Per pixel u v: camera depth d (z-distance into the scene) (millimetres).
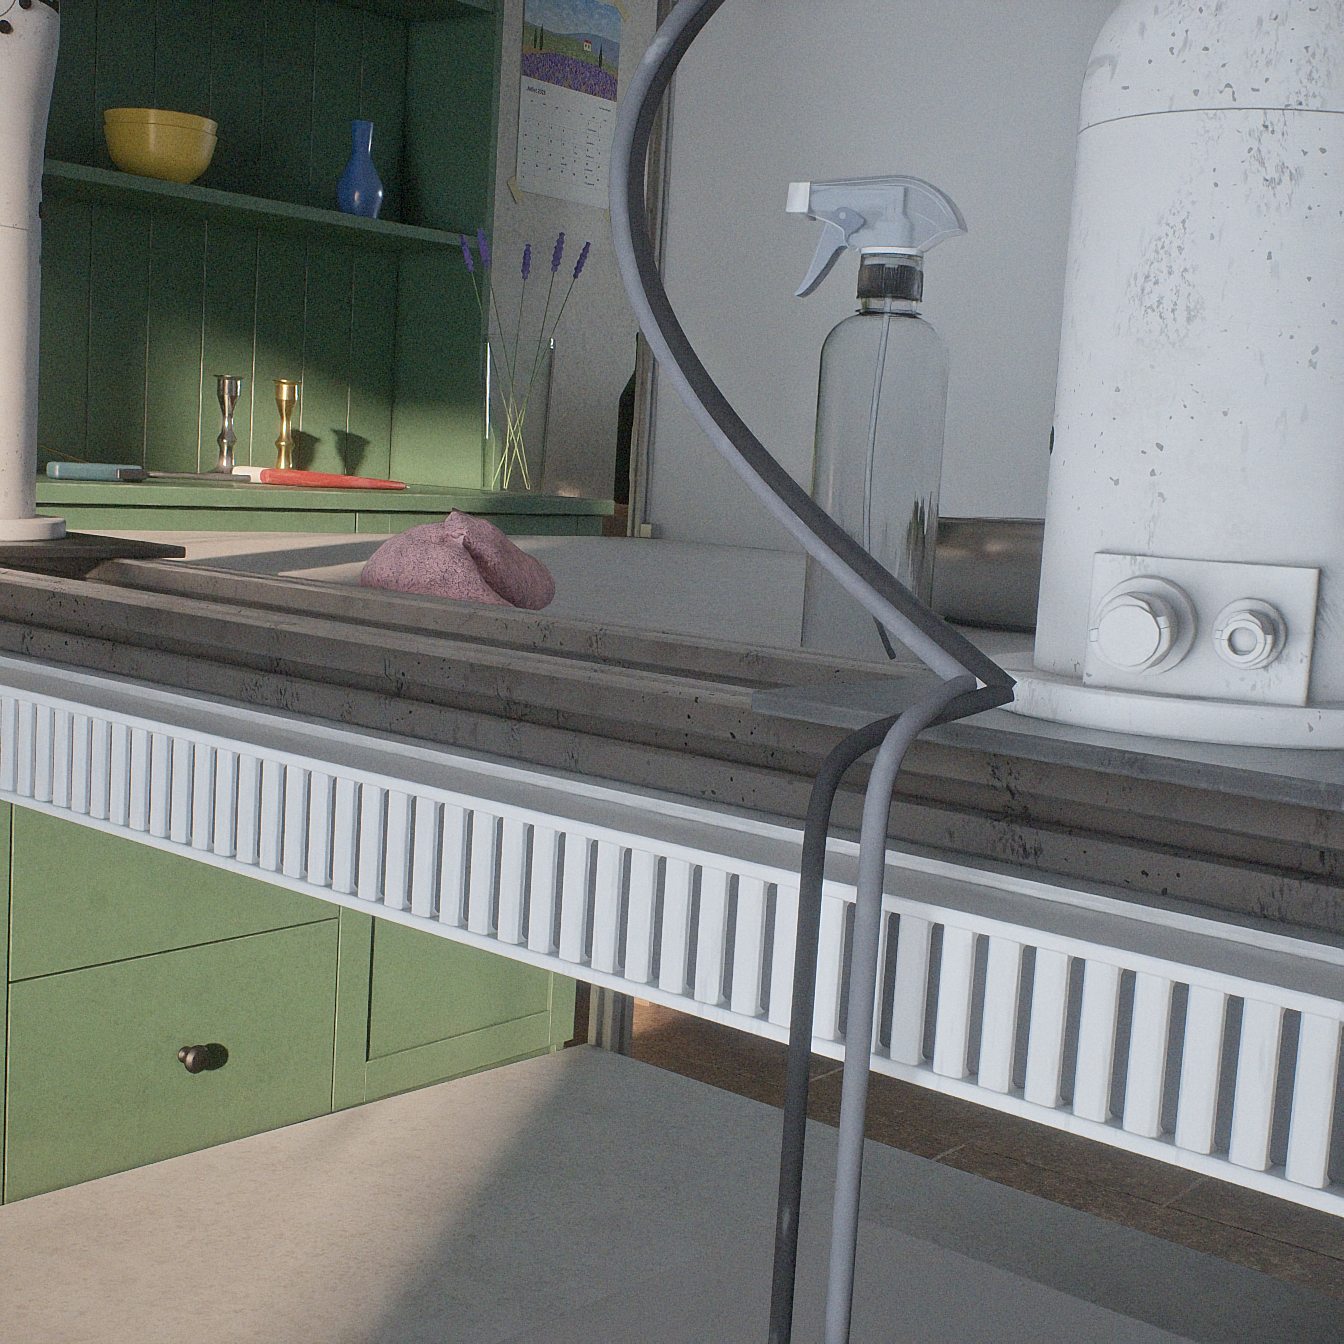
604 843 518
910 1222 1827
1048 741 458
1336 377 472
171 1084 2269
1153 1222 2467
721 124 2180
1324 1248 2416
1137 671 445
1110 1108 424
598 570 1593
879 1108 2842
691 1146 1993
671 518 2258
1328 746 467
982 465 1974
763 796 535
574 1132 2013
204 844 641
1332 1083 388
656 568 1672
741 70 2158
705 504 2223
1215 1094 406
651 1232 1766
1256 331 470
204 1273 1623
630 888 513
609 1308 1153
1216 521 477
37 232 967
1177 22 474
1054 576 514
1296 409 471
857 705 499
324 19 2800
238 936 2333
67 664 769
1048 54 1902
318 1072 2454
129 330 2602
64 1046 2144
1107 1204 2519
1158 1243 1813
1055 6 1894
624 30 3357
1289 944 423
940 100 1987
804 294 949
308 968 2419
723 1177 1912
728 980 496
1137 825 465
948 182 1985
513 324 3226
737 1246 1256
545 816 531
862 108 2052
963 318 1981
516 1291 1625
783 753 536
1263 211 467
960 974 445
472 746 613
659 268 2242
